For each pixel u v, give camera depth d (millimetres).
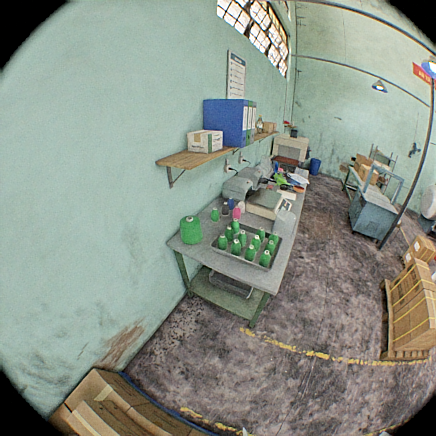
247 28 973
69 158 385
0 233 159
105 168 547
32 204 287
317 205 3063
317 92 3306
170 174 916
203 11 445
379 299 1353
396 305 1048
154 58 476
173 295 1362
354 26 1194
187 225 981
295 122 4155
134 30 291
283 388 817
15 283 209
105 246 649
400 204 3487
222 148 978
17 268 229
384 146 3051
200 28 539
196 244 1066
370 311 1262
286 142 2647
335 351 1010
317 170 4349
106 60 305
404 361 561
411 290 894
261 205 1270
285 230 1201
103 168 538
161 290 1173
